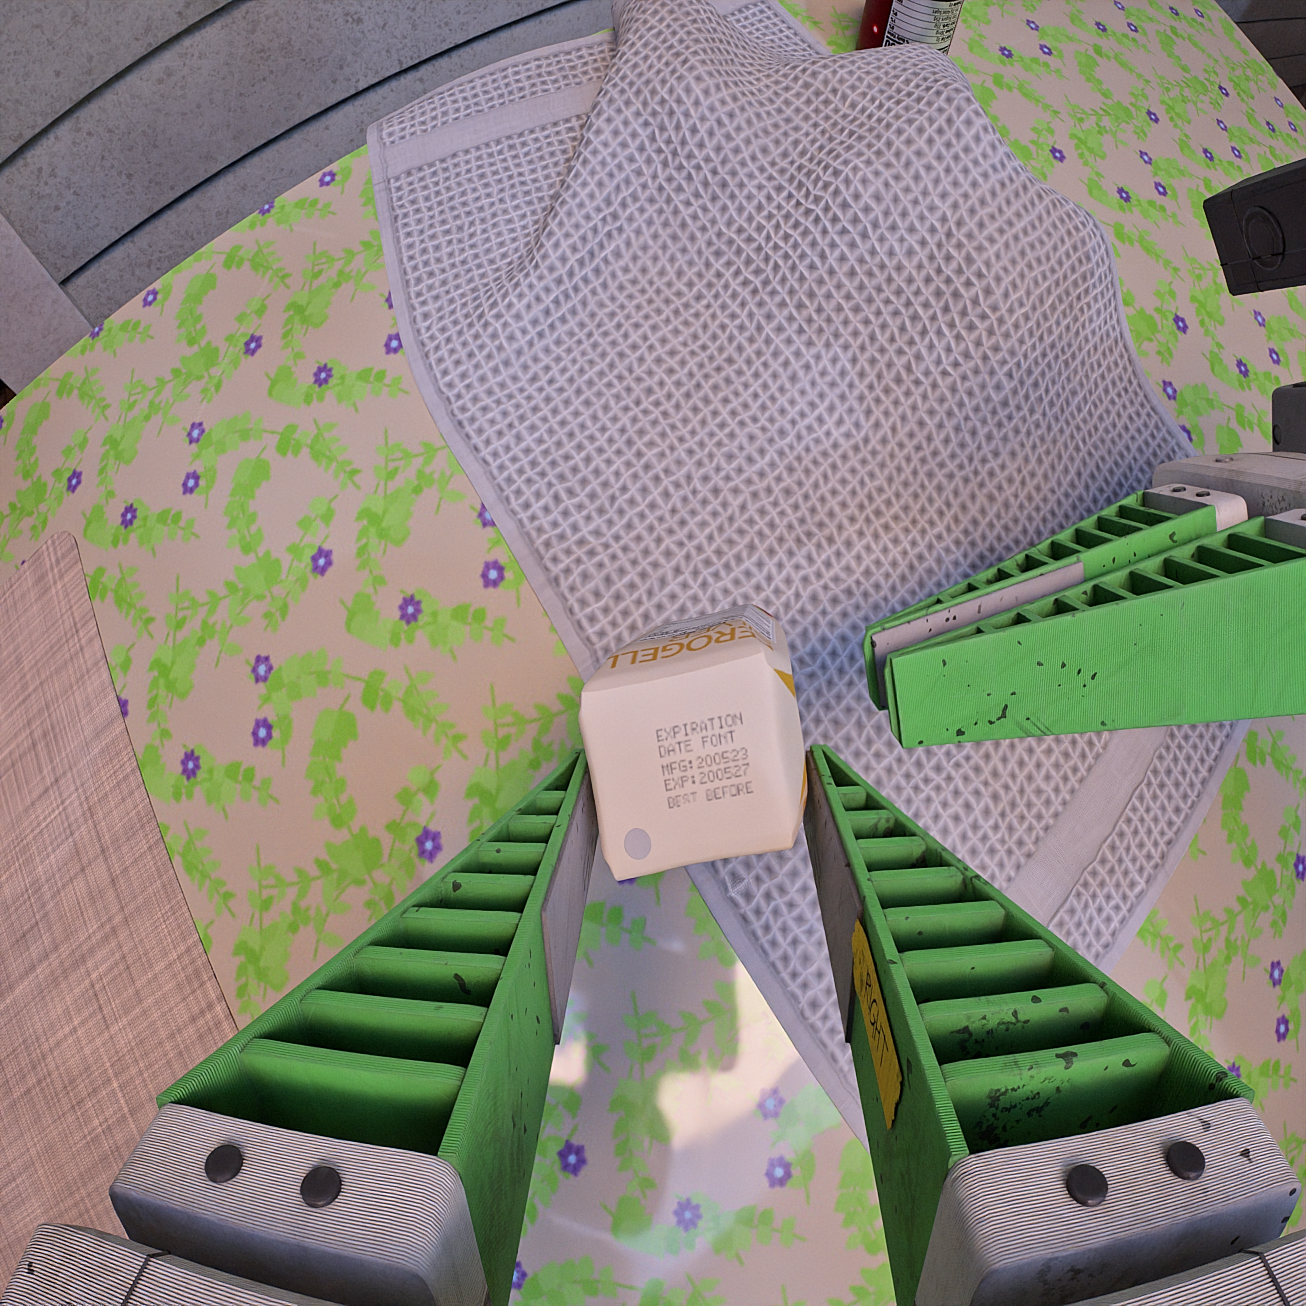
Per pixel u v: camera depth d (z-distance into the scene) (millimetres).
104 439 392
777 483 391
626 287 416
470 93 457
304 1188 63
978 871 347
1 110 345
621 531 382
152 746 350
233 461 390
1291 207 160
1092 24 517
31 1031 309
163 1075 310
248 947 330
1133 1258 55
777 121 390
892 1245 84
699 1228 308
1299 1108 317
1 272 428
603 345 408
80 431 394
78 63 362
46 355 513
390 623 370
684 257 415
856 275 381
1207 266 453
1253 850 353
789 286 394
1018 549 387
